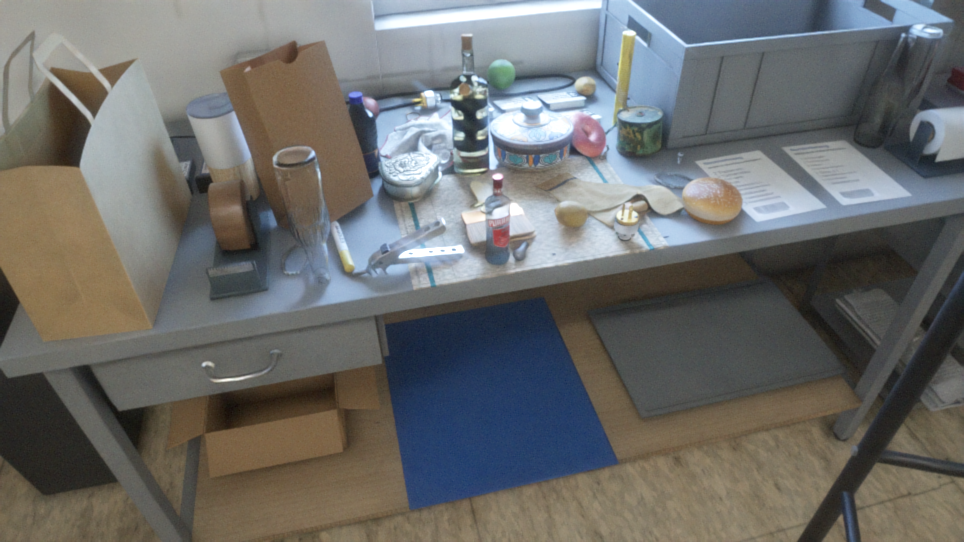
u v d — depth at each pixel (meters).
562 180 1.221
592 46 1.588
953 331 0.670
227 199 1.006
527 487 1.692
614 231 1.108
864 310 1.893
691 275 2.038
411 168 1.185
